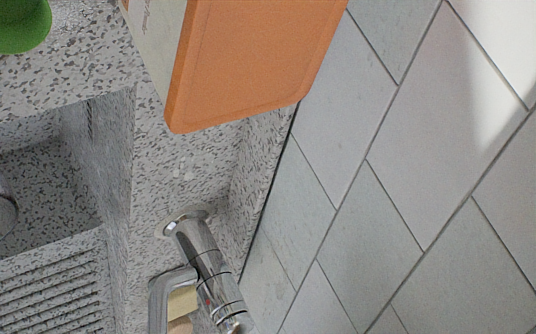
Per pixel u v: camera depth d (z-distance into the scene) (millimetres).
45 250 1129
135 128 823
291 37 578
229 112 625
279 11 545
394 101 646
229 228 1084
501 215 568
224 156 960
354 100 702
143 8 594
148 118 818
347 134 733
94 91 741
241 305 990
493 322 618
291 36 577
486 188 574
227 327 976
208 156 942
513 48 505
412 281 710
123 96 823
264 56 582
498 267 590
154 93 787
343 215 792
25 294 1180
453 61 563
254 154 919
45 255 1139
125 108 831
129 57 723
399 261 720
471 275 625
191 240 1021
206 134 898
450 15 550
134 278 1139
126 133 861
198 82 571
